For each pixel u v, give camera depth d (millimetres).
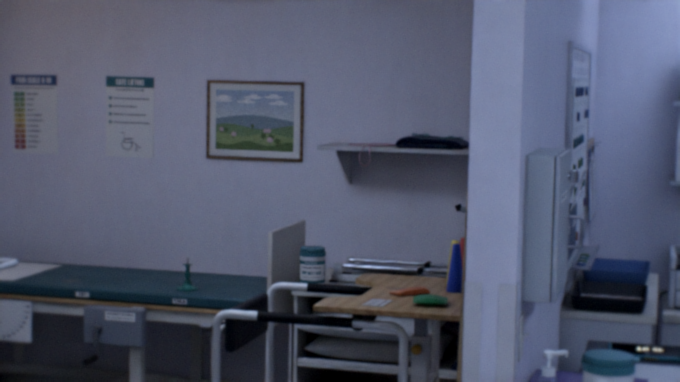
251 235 6109
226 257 6157
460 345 3093
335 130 5937
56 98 6338
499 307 2746
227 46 6052
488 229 2740
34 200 6431
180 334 6267
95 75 6266
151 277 5860
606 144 5584
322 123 5952
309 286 4687
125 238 6304
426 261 5870
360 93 5885
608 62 5548
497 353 2757
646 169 5545
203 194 6161
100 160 6303
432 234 5850
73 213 6374
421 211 5854
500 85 2703
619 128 5561
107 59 6239
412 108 5820
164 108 6177
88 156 6320
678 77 5470
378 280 4526
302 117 5965
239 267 6143
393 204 5890
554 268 2819
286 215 6047
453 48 5739
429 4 5752
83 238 6371
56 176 6382
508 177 2716
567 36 3853
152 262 6274
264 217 6081
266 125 6027
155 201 6238
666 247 5552
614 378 2737
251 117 6045
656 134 5519
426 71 5785
